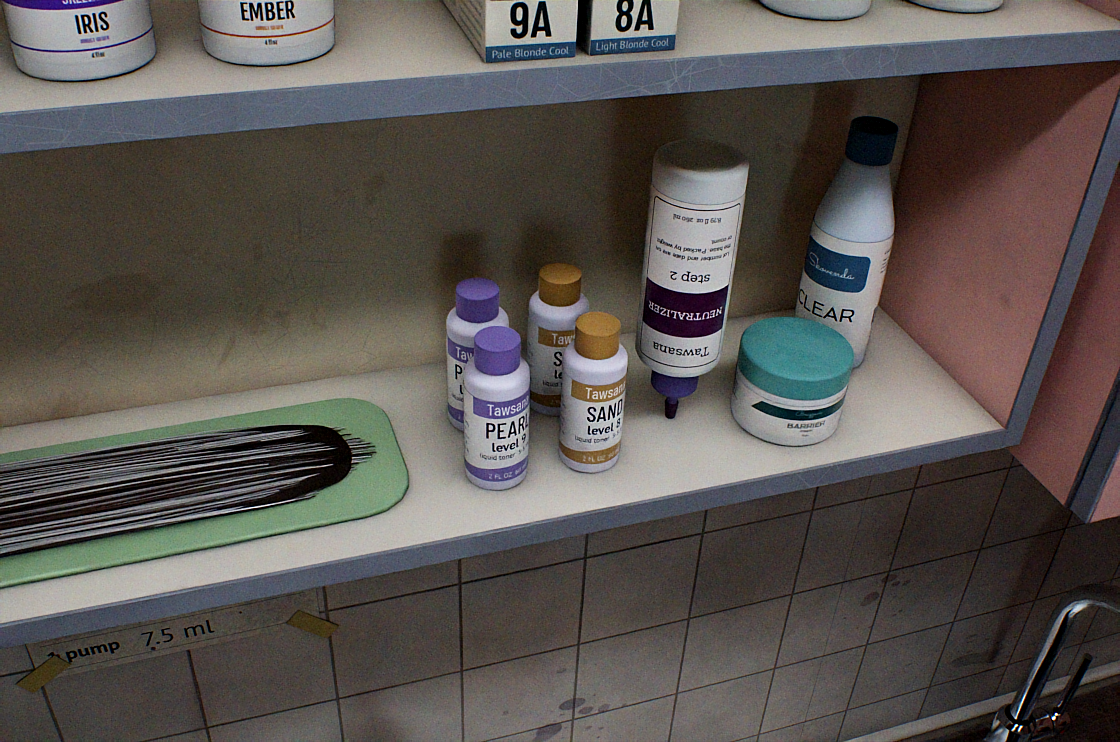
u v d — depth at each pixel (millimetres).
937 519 1056
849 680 1170
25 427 688
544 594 935
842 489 983
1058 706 1208
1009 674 1278
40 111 423
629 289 784
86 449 666
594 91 494
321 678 906
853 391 759
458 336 661
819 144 766
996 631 1212
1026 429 779
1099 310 695
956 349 769
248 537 613
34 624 562
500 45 481
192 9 530
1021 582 1171
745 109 731
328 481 649
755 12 563
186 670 852
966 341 757
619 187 734
